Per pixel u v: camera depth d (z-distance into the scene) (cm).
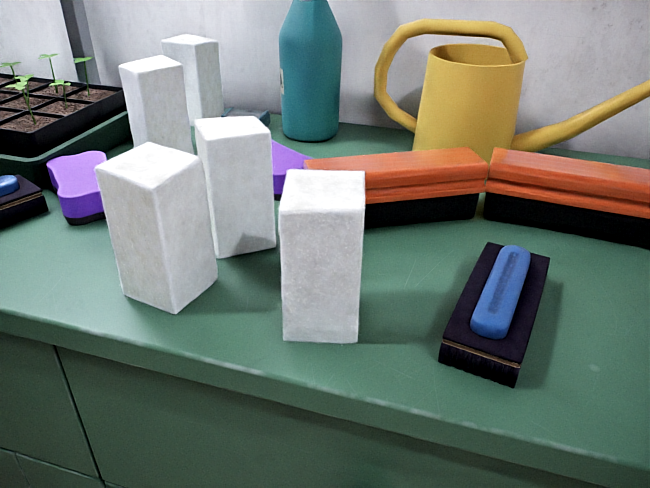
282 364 34.3
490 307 34.4
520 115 67.1
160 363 36.1
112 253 44.7
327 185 32.9
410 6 64.3
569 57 62.2
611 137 65.4
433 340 36.5
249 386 34.6
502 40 53.6
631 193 44.6
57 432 47.8
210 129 40.5
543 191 47.3
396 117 61.8
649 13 57.8
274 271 42.9
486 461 33.5
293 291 33.8
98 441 46.5
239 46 73.2
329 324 35.1
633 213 45.2
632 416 31.3
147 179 33.6
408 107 70.8
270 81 74.5
